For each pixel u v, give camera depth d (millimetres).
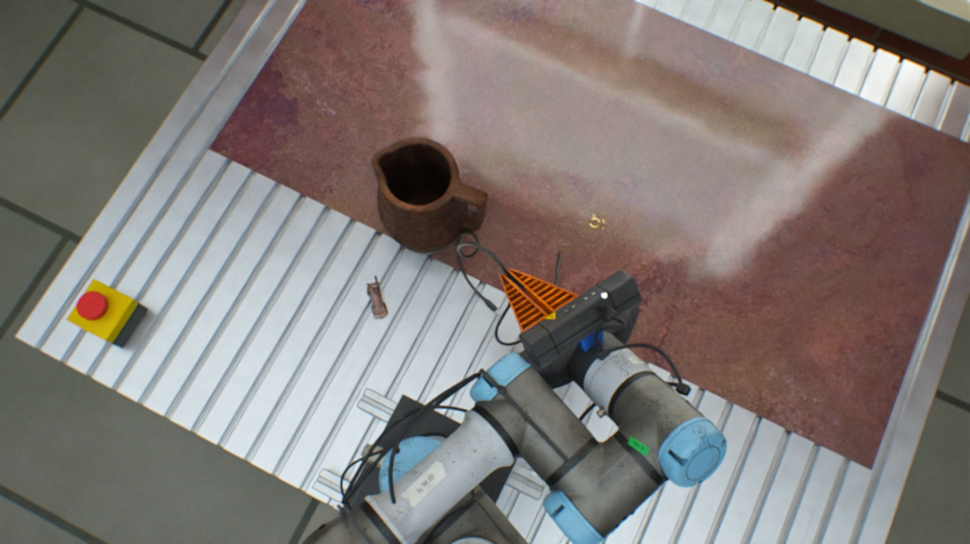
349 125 1234
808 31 1293
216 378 1119
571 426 700
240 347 1133
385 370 1126
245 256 1172
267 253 1183
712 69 1270
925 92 1264
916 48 1487
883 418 1114
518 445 696
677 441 668
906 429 1111
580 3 1302
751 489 1085
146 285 1162
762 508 1078
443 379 1123
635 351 1137
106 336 1080
